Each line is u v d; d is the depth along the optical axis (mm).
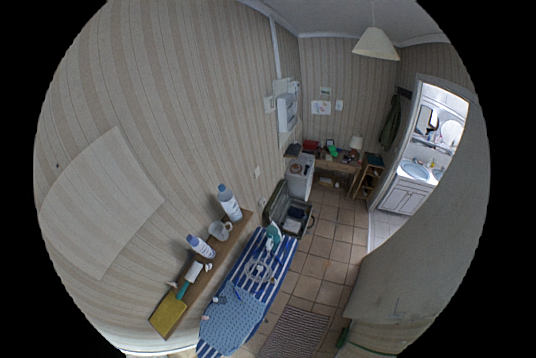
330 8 488
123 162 270
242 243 1040
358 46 436
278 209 1607
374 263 963
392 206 1580
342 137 1936
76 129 124
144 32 180
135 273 289
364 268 1124
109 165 231
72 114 101
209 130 554
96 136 183
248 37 577
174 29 255
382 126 1484
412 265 417
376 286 683
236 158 772
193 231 563
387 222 1603
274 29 752
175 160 438
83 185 161
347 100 1559
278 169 1455
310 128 2119
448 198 302
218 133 607
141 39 187
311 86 1685
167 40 258
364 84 1297
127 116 252
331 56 1280
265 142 1058
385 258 808
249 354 640
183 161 471
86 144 160
